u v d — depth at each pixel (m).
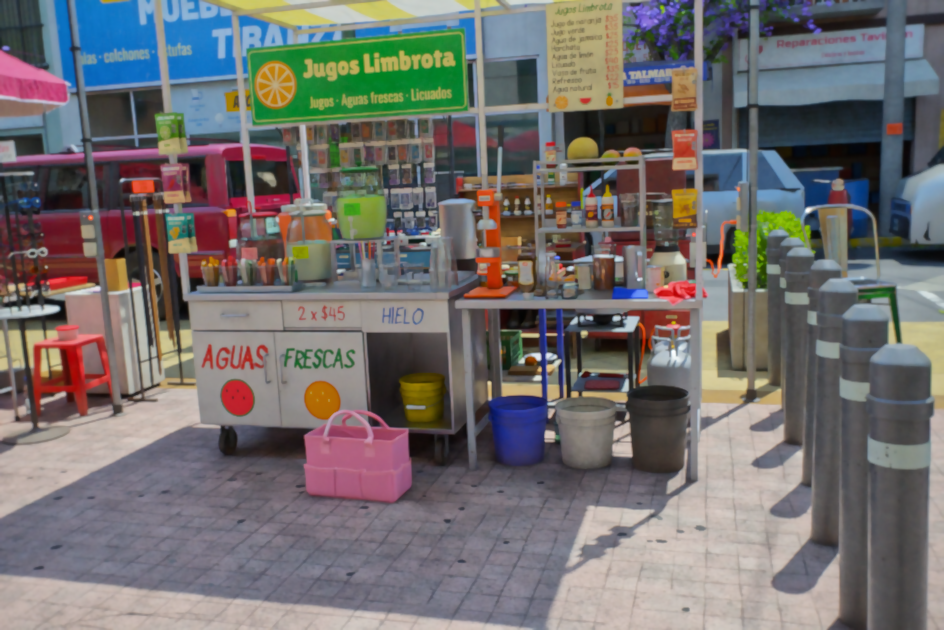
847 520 2.395
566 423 3.810
